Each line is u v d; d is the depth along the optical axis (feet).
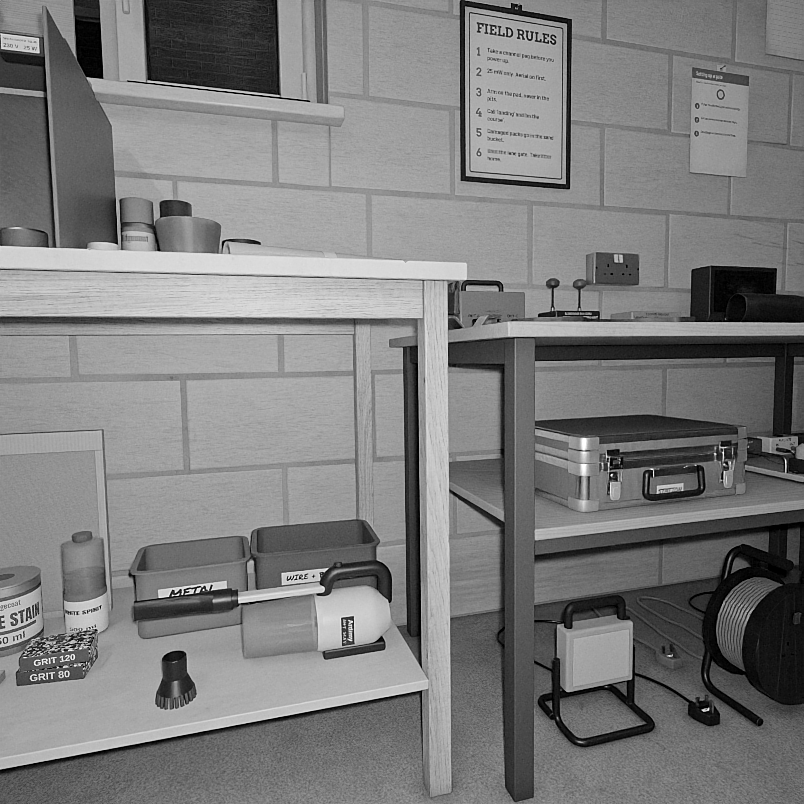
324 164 4.389
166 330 4.002
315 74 4.874
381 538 4.726
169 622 3.361
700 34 5.276
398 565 4.785
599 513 3.098
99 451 3.644
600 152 5.067
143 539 4.202
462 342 3.421
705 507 3.187
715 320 3.501
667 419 3.901
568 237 5.029
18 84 3.209
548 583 5.212
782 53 5.535
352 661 3.062
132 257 2.273
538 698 3.712
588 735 3.391
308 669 2.990
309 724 3.533
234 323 4.128
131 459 4.144
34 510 3.568
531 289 4.961
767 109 5.546
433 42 4.567
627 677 3.549
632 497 3.210
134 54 4.412
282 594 3.059
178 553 3.810
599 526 2.928
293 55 4.744
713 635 3.769
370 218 4.524
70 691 2.822
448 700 2.915
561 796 2.924
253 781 3.061
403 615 4.828
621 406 5.307
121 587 4.181
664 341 3.954
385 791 2.976
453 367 4.810
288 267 2.447
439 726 2.911
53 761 3.239
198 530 4.309
